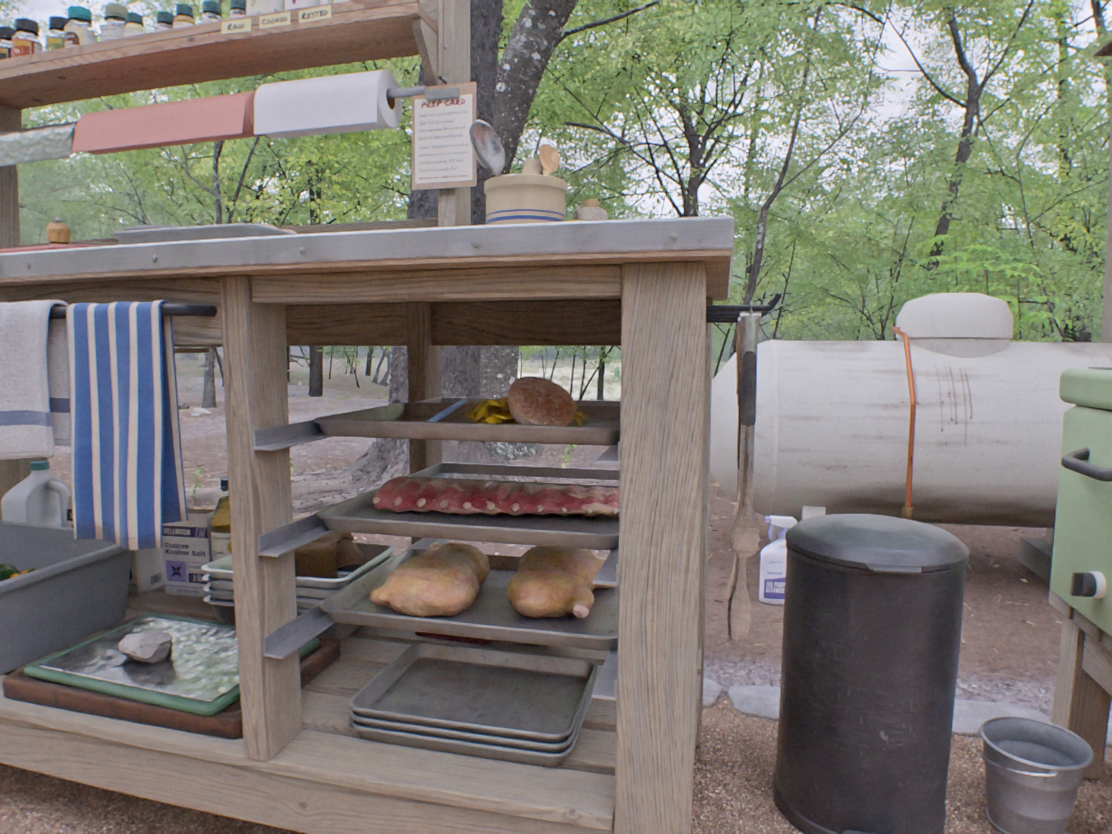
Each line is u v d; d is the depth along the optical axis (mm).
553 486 1155
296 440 975
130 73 1538
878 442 2114
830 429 2146
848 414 2138
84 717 1047
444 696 1080
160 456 867
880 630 1022
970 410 2060
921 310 2232
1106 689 1123
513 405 1011
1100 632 1108
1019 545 2550
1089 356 2084
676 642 796
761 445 2209
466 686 1113
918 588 1009
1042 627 1929
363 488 3595
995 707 1479
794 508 2308
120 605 1421
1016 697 1542
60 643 1285
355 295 862
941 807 1083
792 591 1136
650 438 782
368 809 928
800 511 2322
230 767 976
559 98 5776
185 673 1110
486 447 4077
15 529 1537
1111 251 2748
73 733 1043
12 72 1525
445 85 1370
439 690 1099
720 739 1400
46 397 900
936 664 1029
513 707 1048
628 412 785
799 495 2246
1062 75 7421
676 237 719
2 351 906
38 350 896
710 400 1308
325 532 1029
